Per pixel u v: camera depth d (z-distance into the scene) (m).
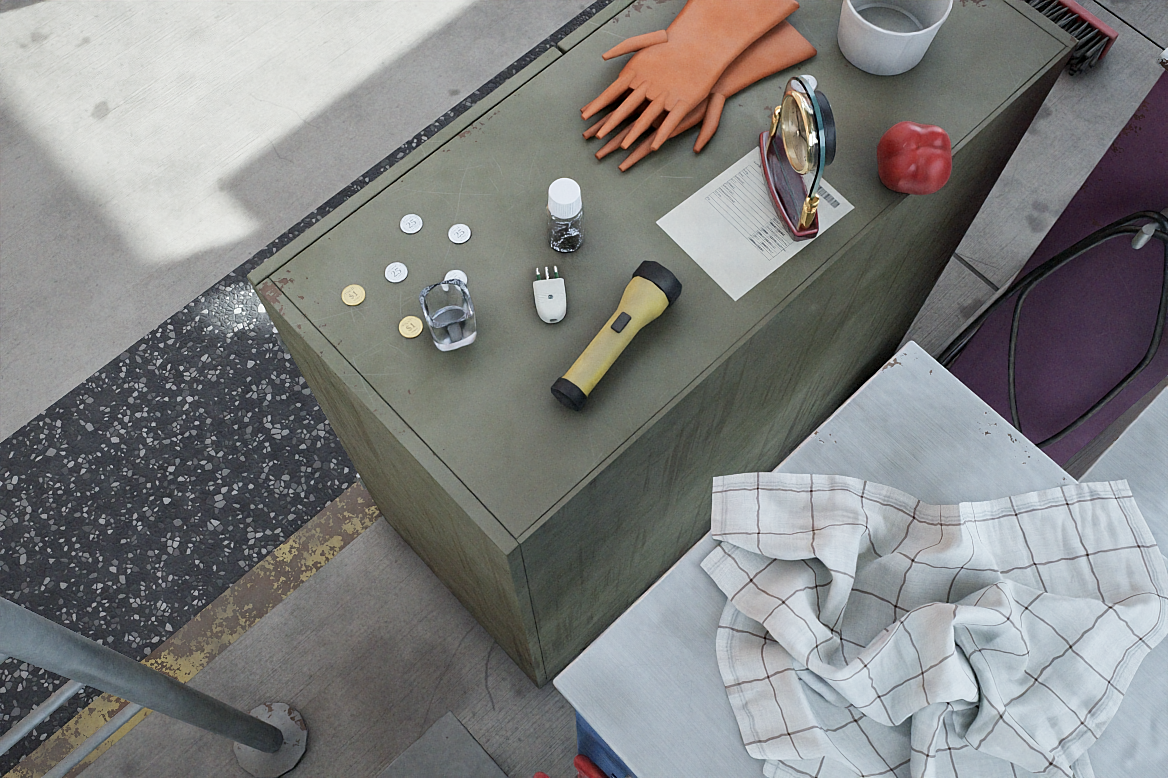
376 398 1.149
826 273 1.224
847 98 1.296
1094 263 1.333
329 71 2.376
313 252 1.215
